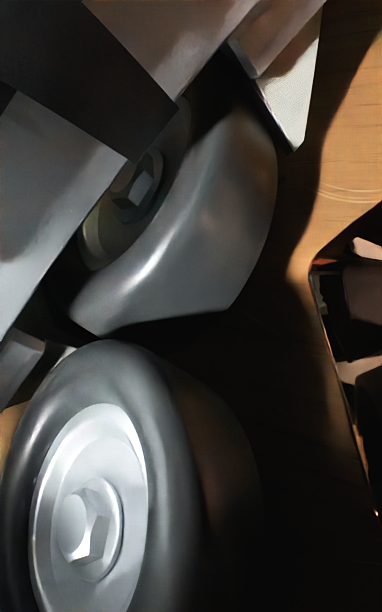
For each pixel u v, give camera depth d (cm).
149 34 6.6
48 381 10.0
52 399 9.8
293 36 8.6
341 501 9.6
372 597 8.3
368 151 11.9
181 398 7.8
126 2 6.1
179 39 6.8
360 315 8.5
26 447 10.0
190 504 6.8
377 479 7.7
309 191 12.8
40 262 8.0
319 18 9.1
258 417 11.7
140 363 8.3
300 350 11.5
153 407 7.7
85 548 8.1
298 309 11.9
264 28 8.2
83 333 12.0
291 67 9.7
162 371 8.1
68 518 8.6
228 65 10.3
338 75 13.4
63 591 8.9
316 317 11.5
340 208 12.0
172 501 6.8
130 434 8.6
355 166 12.0
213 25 6.9
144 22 6.4
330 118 13.1
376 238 8.7
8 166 6.7
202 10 6.7
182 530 6.6
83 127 6.1
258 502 8.1
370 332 8.2
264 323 12.5
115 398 8.6
